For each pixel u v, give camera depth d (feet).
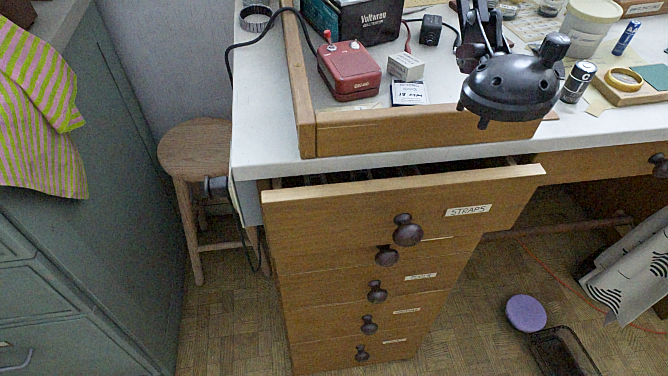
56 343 2.654
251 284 4.332
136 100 3.423
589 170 1.772
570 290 4.387
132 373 3.298
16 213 1.777
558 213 5.095
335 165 1.451
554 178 1.777
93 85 2.676
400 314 2.734
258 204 1.811
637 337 4.060
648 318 4.198
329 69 1.596
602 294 3.102
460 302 4.259
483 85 1.005
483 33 1.124
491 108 1.011
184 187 3.323
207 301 4.190
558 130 1.552
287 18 1.738
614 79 1.664
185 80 3.470
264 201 1.382
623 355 3.937
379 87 1.643
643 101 1.665
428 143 1.438
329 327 2.714
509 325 4.107
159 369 3.417
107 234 2.662
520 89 0.978
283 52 1.872
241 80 1.715
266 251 4.610
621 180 4.507
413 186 1.446
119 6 2.925
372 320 2.738
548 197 5.269
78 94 2.463
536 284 4.424
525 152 1.563
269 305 4.180
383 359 3.490
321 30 1.935
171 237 4.068
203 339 3.930
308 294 2.275
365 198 1.449
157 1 2.940
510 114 1.011
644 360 3.911
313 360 3.208
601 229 4.869
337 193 1.415
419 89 1.665
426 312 2.781
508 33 2.050
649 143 1.688
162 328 3.536
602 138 1.571
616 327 4.124
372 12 1.775
